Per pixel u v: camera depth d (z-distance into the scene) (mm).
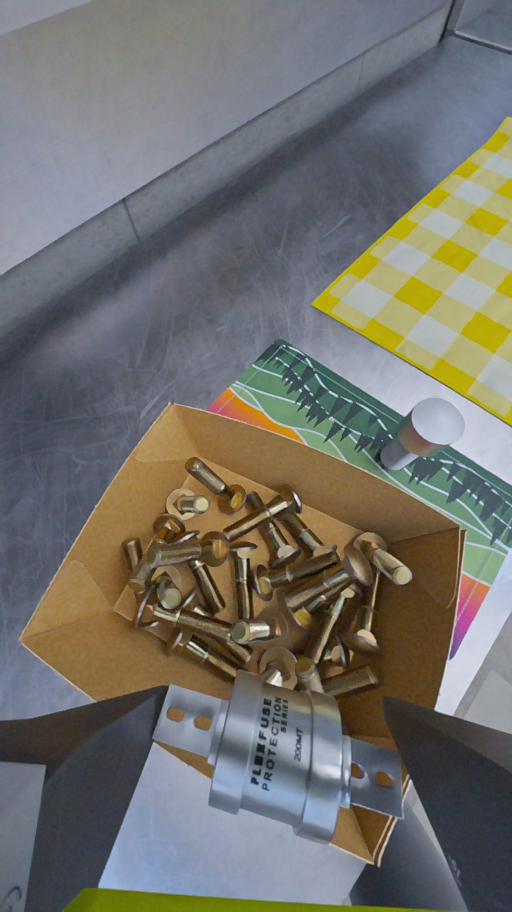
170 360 268
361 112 405
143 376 262
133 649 170
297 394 252
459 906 272
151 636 190
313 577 175
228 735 71
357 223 326
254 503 209
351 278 297
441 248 309
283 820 68
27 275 285
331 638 171
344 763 69
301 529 200
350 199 341
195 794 166
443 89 424
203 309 287
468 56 458
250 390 254
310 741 72
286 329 277
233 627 147
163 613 166
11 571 208
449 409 172
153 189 321
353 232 321
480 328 272
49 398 256
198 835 160
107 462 235
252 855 157
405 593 171
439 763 62
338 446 235
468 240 313
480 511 216
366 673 151
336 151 374
